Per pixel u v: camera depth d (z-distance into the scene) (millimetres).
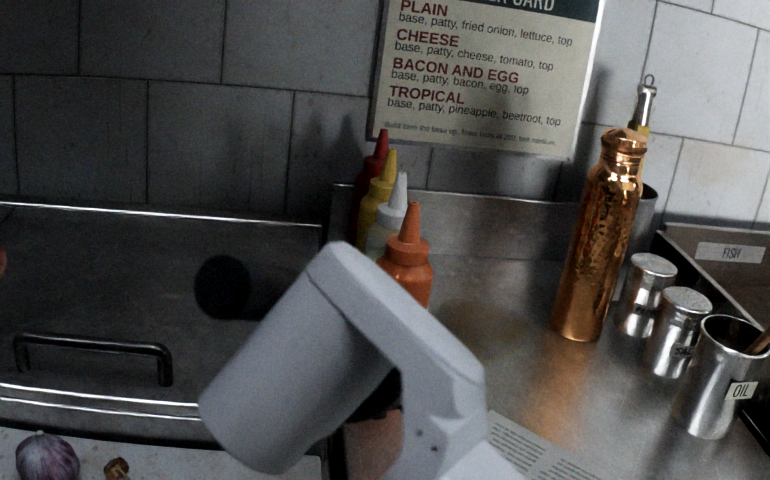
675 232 1005
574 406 711
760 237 1032
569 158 997
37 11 822
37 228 829
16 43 835
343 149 959
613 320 897
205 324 689
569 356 805
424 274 656
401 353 311
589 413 701
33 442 483
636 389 752
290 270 414
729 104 998
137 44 862
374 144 962
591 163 1013
